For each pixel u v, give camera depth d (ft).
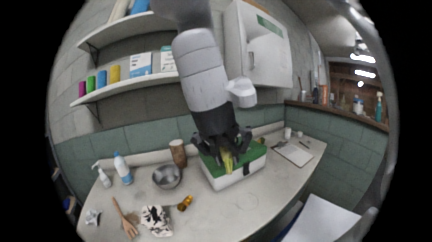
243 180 1.617
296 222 0.677
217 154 0.816
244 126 2.983
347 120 1.501
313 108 2.667
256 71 1.896
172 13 0.241
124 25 0.736
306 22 3.606
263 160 1.818
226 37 1.980
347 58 4.262
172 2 0.188
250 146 1.864
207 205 1.180
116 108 1.419
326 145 2.171
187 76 0.406
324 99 2.221
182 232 0.754
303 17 3.259
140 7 0.728
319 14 2.108
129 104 1.565
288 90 3.708
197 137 0.728
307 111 2.900
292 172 1.576
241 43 1.616
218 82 0.431
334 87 17.906
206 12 0.354
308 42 4.345
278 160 2.007
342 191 1.349
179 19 0.315
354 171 1.088
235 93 0.416
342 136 1.693
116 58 1.145
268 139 3.025
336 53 5.141
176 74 1.297
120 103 1.452
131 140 1.710
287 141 2.736
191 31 0.301
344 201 1.108
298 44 3.679
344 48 3.361
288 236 0.552
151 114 1.844
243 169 1.525
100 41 0.606
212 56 0.378
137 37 1.250
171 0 0.179
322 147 2.071
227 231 0.808
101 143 1.286
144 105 1.735
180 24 0.391
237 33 1.617
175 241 0.618
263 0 2.222
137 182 1.375
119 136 1.546
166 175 1.691
